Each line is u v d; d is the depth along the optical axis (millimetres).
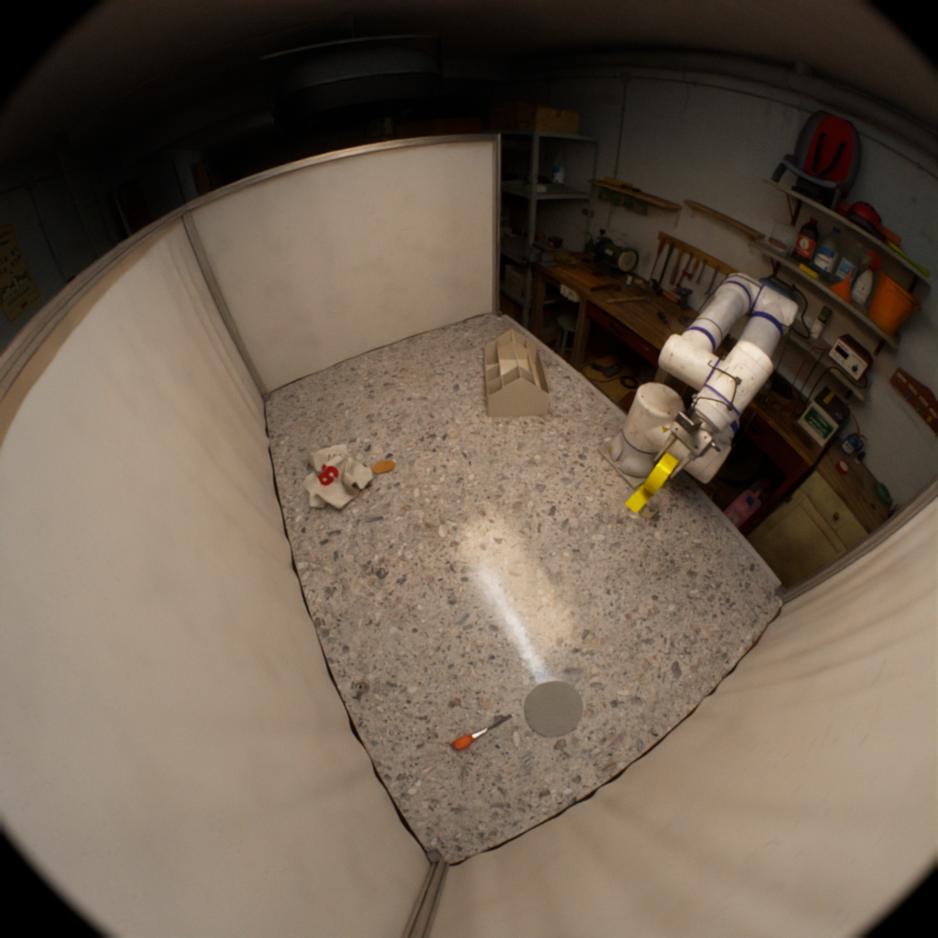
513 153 2493
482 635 876
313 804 357
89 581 208
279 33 577
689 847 233
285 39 662
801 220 971
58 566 168
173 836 111
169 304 622
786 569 1434
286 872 188
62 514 194
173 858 89
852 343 962
